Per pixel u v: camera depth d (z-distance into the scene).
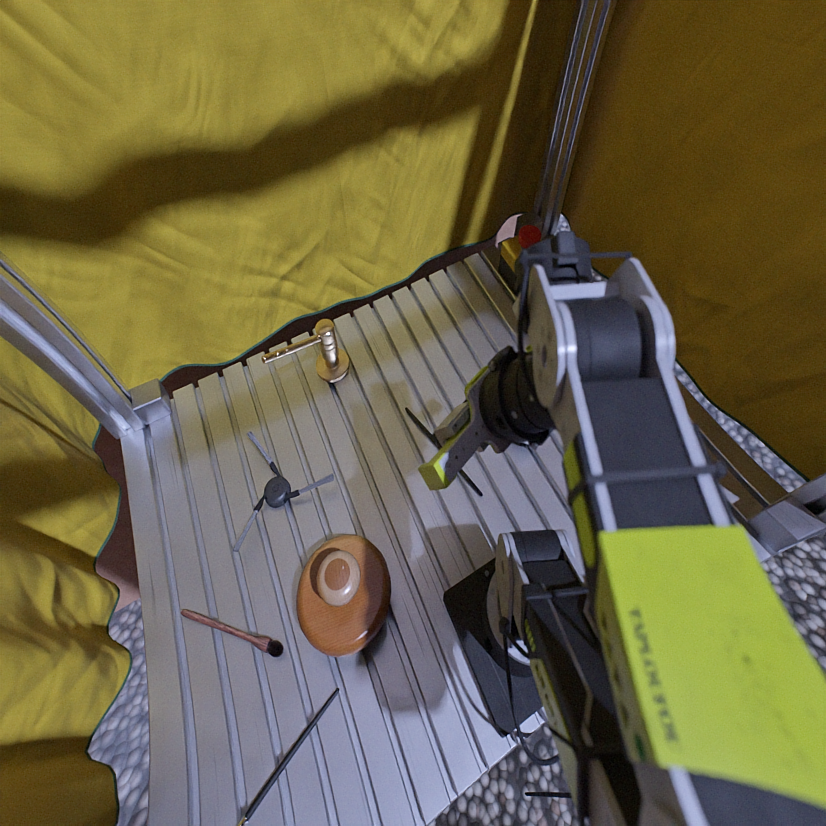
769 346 0.627
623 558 0.218
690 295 0.706
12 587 0.463
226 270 0.669
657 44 0.645
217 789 0.503
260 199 0.644
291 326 0.952
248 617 0.590
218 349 0.741
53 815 0.443
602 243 0.823
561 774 1.105
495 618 0.494
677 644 0.202
